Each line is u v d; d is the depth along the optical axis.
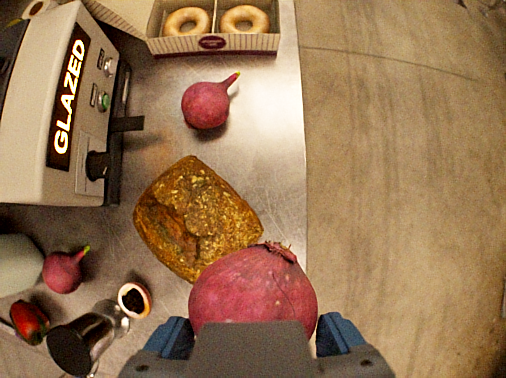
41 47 0.225
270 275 0.137
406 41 1.426
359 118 1.380
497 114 1.427
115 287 0.422
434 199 1.370
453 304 1.339
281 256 0.150
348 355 0.091
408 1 1.453
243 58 0.451
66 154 0.263
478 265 1.358
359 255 1.339
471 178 1.387
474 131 1.408
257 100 0.447
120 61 0.399
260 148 0.443
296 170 0.442
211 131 0.442
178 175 0.372
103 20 0.307
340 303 1.322
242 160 0.441
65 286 0.360
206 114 0.380
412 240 1.352
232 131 0.443
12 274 0.313
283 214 0.438
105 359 0.412
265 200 0.438
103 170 0.318
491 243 1.370
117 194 0.412
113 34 0.448
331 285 1.326
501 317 1.344
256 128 0.444
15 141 0.218
